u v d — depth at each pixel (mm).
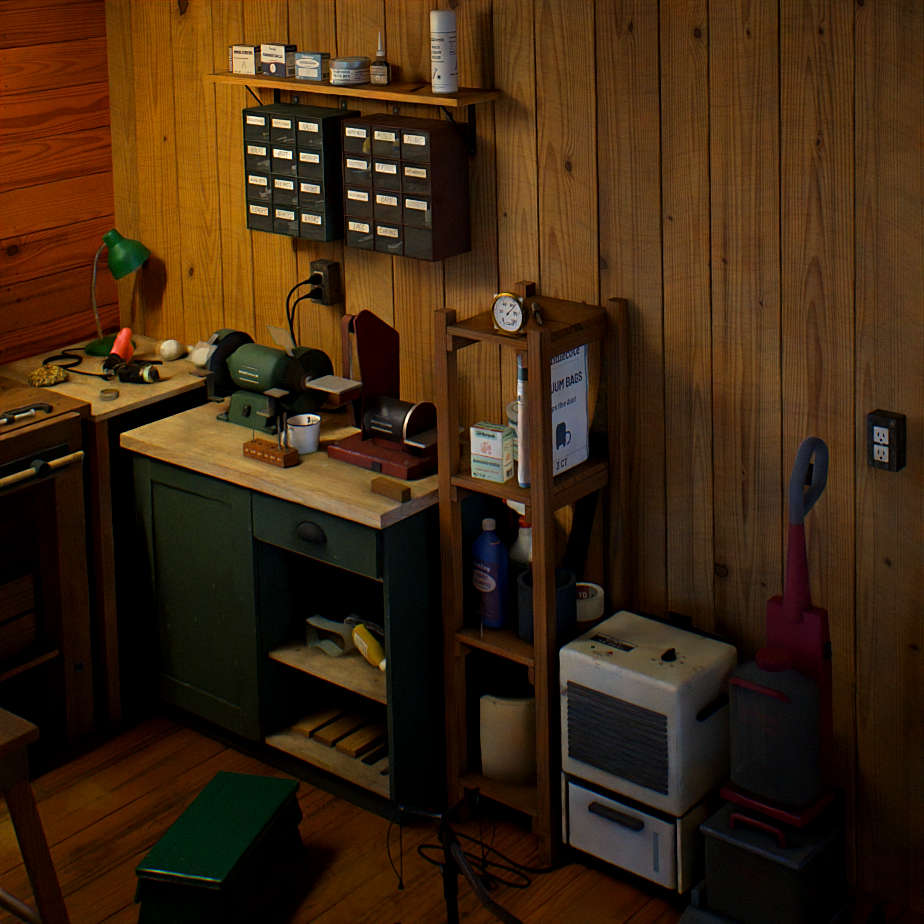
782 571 3853
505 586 4039
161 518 4481
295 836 3954
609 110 4031
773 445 3832
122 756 4419
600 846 3807
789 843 3477
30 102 4993
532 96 4174
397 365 4401
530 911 3738
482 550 4036
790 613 3569
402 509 3981
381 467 4174
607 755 3766
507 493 3884
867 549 3705
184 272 5071
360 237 4460
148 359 4966
